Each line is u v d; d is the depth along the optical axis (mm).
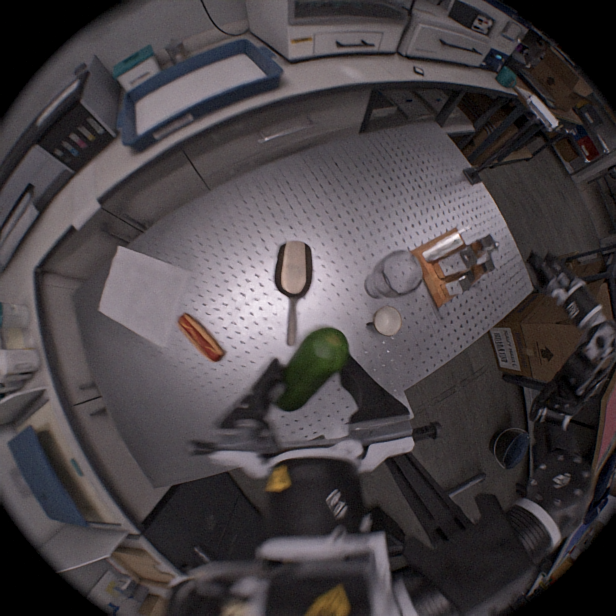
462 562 113
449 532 177
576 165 1324
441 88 514
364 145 549
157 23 237
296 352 175
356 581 51
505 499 1249
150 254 513
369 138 551
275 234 525
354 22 296
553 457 163
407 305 537
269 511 83
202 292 512
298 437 500
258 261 520
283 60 428
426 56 418
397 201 541
